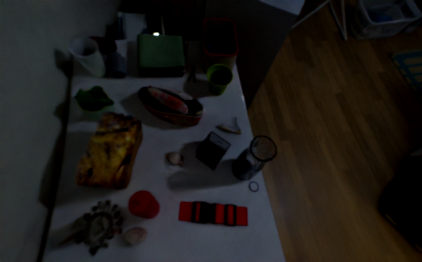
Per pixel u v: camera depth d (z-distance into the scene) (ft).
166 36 2.774
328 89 6.149
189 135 2.422
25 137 1.843
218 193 2.197
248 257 2.008
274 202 4.732
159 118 2.462
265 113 5.634
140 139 2.230
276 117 5.618
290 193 4.850
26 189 1.815
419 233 4.376
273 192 4.816
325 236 4.587
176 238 2.003
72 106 2.417
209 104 2.617
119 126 1.897
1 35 1.782
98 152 1.776
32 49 2.081
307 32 6.964
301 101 5.902
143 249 1.948
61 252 1.900
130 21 4.034
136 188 2.137
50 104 2.204
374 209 4.927
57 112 2.301
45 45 2.281
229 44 2.949
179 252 1.964
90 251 1.901
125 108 2.474
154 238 1.987
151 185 2.162
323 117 5.760
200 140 2.411
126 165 1.860
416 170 5.019
